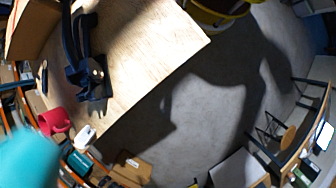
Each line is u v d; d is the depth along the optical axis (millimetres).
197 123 1156
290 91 1060
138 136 1197
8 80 419
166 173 1318
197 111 1128
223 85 1069
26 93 717
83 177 1064
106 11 234
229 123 1156
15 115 597
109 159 1290
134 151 1244
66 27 145
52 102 292
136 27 247
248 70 1028
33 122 664
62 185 599
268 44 947
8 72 422
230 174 969
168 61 265
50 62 261
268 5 809
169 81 1069
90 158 1150
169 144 1213
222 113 1131
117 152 1256
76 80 223
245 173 839
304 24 750
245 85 1063
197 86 1075
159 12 238
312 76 845
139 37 253
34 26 143
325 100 327
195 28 246
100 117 298
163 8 235
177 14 239
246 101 1101
